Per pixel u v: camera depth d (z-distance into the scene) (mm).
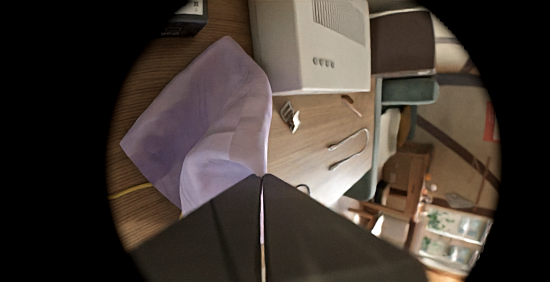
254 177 94
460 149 2031
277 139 336
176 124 186
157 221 198
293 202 54
